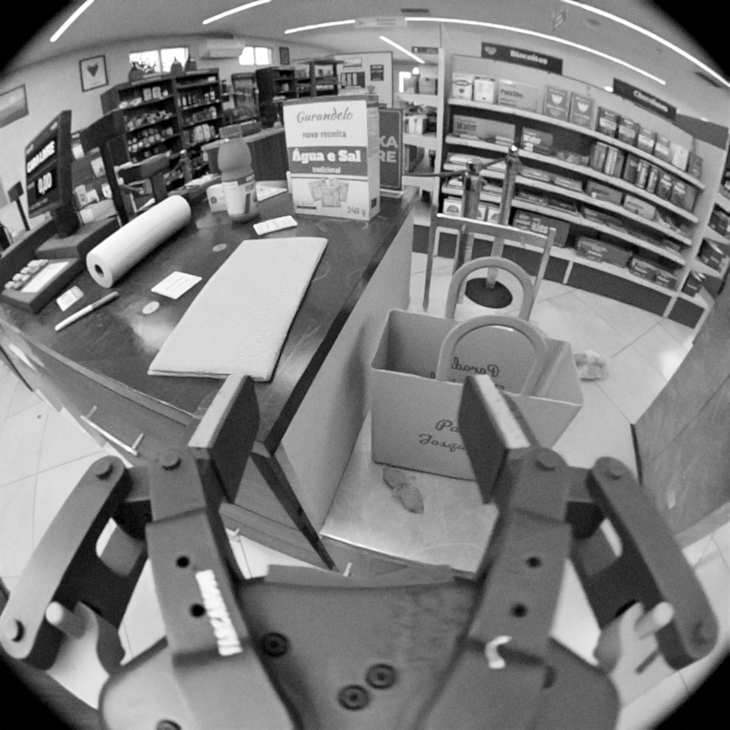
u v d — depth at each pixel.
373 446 0.557
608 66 2.853
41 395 1.330
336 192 0.564
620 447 1.190
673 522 0.726
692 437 0.765
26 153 0.411
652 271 1.695
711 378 0.706
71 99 1.608
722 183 2.863
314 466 0.419
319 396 0.386
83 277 0.536
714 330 0.705
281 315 0.374
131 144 2.531
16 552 0.760
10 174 1.378
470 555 0.466
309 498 0.424
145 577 0.871
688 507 0.671
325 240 0.510
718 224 1.169
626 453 1.163
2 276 0.511
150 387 0.312
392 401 0.456
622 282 1.880
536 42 3.124
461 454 0.509
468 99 1.559
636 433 1.198
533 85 1.478
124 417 0.425
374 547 0.487
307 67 5.007
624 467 0.061
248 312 0.377
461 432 0.108
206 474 0.071
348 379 0.492
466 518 0.513
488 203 1.975
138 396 0.315
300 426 0.346
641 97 1.131
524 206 1.873
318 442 0.416
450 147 2.062
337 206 0.585
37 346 0.419
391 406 0.464
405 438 0.514
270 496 0.398
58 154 0.389
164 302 0.425
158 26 1.756
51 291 0.482
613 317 1.856
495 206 1.969
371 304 0.531
